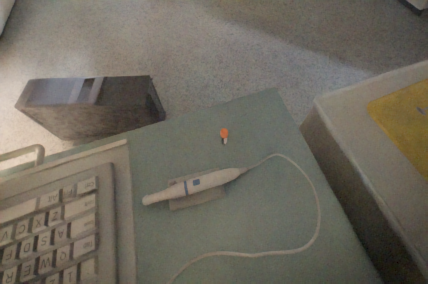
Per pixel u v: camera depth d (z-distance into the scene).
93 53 1.895
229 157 0.562
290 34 1.902
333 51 1.763
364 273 0.423
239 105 0.650
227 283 0.424
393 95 0.666
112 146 0.372
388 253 0.547
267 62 1.735
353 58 1.710
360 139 0.602
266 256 0.444
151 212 0.499
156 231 0.478
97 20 2.156
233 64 1.743
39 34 2.080
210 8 2.170
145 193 0.523
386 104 0.655
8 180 0.349
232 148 0.576
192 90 1.620
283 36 1.893
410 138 0.594
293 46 1.819
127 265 0.285
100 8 2.268
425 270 0.444
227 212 0.491
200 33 1.970
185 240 0.466
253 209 0.492
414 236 0.476
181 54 1.835
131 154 0.580
